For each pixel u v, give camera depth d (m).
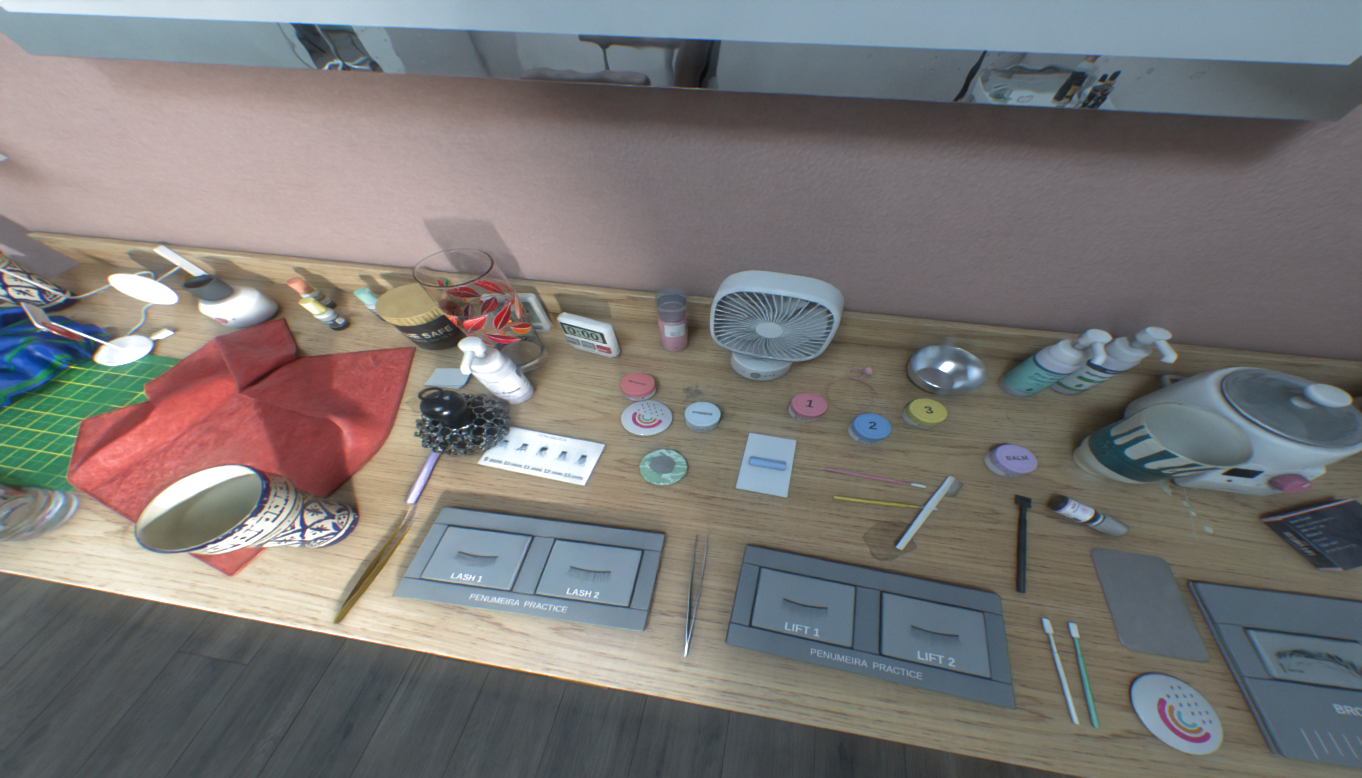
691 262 0.466
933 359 0.513
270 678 0.935
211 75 0.348
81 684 0.929
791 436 0.457
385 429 0.460
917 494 0.416
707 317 0.536
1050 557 0.378
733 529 0.394
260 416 0.472
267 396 0.475
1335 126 0.266
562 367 0.519
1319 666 0.317
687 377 0.509
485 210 0.441
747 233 0.417
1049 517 0.401
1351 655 0.322
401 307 0.481
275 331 0.555
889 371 0.514
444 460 0.440
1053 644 0.334
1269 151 0.284
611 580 0.354
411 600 0.357
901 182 0.343
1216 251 0.358
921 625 0.333
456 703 0.907
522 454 0.440
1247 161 0.291
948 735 0.302
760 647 0.326
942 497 0.414
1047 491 0.417
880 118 0.301
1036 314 0.460
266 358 0.505
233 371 0.490
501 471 0.432
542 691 0.920
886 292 0.464
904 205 0.362
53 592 1.045
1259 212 0.322
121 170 0.468
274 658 0.958
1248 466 0.375
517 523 0.387
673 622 0.347
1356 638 0.331
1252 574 0.369
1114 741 0.300
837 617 0.337
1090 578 0.367
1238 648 0.327
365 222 0.486
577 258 0.489
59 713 0.898
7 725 0.885
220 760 0.851
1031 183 0.328
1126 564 0.373
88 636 0.986
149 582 0.367
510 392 0.456
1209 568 0.372
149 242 0.594
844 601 0.344
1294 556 0.379
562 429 0.463
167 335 0.552
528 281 0.535
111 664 0.952
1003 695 0.308
